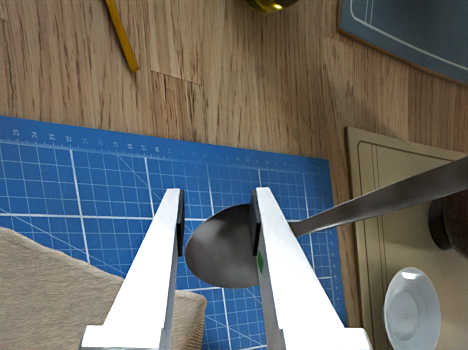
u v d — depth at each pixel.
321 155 0.362
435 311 0.416
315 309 0.135
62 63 0.247
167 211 0.185
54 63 0.245
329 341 0.120
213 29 0.305
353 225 0.380
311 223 0.213
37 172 0.234
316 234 0.352
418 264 0.429
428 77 0.446
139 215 0.266
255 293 0.316
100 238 0.252
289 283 0.145
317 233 0.352
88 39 0.256
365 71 0.395
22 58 0.236
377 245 0.394
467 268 0.479
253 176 0.317
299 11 0.350
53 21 0.245
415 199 0.212
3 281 0.222
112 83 0.263
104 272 0.251
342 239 0.374
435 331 0.415
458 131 0.478
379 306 0.393
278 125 0.336
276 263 0.154
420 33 0.428
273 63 0.335
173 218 0.180
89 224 0.249
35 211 0.233
